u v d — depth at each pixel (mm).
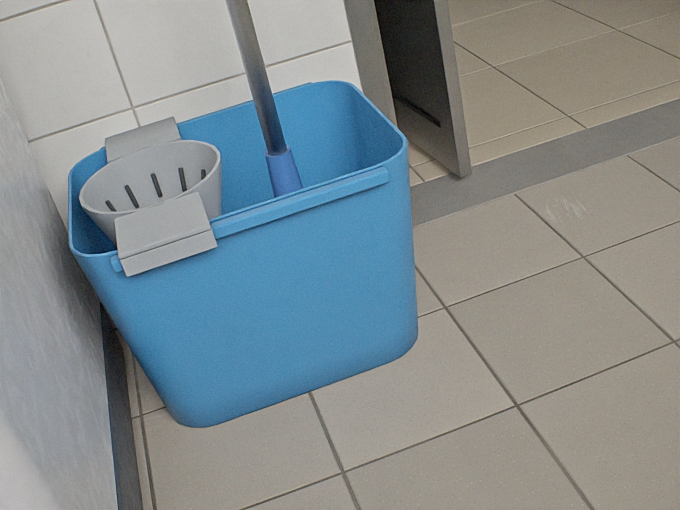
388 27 1314
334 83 1017
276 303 859
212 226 773
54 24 919
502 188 1246
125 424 879
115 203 928
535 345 940
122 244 763
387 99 1150
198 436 926
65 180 1015
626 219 1111
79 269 938
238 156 1037
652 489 740
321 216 816
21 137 849
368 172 800
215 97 1020
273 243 816
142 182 951
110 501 692
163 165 951
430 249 1147
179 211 794
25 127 967
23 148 841
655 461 766
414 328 966
